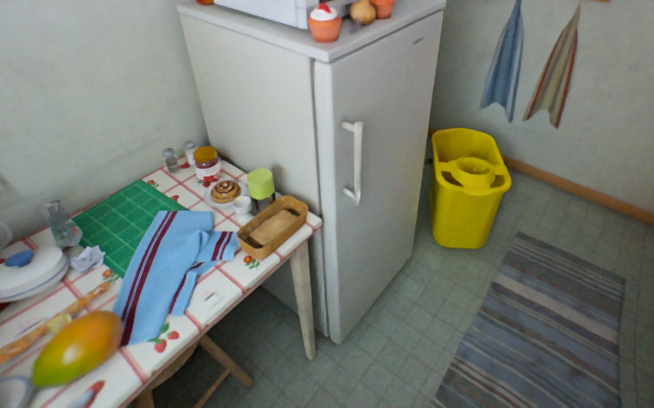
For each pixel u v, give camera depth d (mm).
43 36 918
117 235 1021
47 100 964
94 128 1072
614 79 1901
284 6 897
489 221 1817
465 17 2234
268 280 1611
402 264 1764
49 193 1042
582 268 1839
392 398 1368
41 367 701
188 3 1105
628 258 1902
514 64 2134
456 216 1797
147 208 1107
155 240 1008
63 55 956
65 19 936
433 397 1373
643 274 1828
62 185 1058
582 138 2129
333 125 925
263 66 974
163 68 1180
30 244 1004
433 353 1506
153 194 1156
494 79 2254
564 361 1482
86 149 1074
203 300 875
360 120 1018
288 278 1473
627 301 1708
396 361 1479
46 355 705
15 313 864
